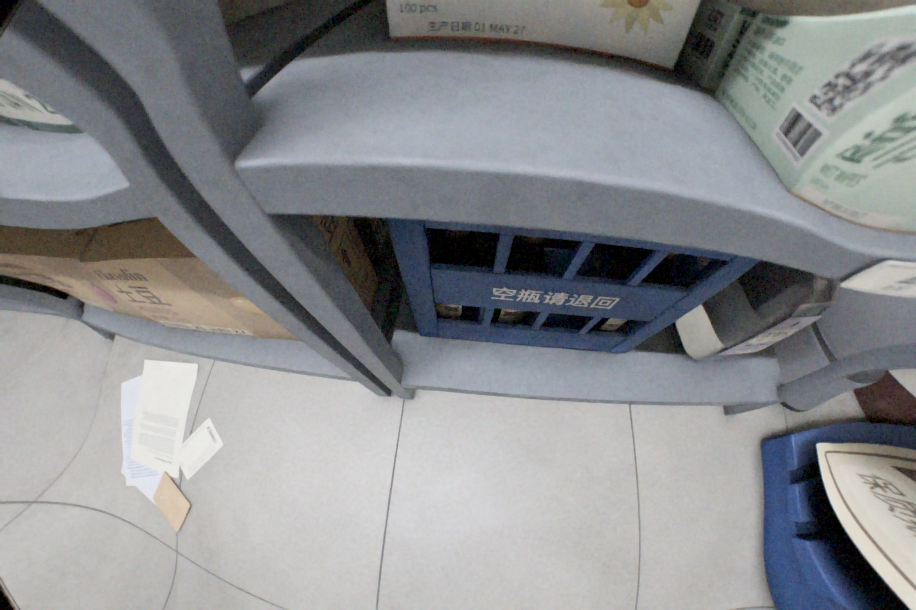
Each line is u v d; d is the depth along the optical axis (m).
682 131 0.111
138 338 0.469
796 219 0.089
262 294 0.195
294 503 0.488
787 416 0.555
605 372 0.462
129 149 0.078
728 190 0.093
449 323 0.420
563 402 0.592
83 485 0.422
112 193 0.101
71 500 0.408
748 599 0.363
